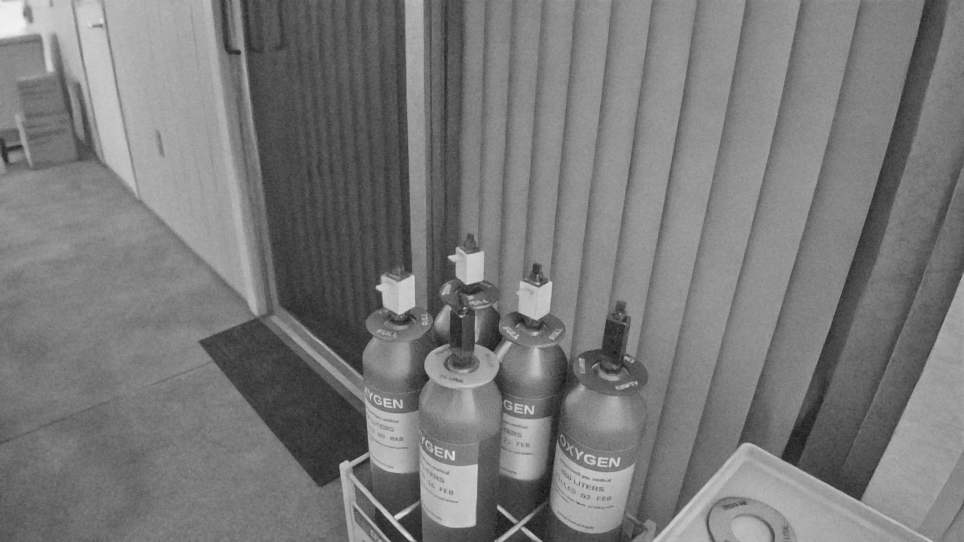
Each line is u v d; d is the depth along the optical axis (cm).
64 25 367.6
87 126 390.3
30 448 142.7
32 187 331.2
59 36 395.9
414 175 118.7
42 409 156.8
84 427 151.7
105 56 292.3
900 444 58.8
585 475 72.8
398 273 75.7
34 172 358.4
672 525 57.0
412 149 116.5
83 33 324.1
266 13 162.2
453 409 69.4
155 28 209.7
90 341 189.0
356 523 96.5
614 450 70.1
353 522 97.7
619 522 78.0
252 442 151.1
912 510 59.4
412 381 78.5
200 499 132.9
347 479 93.2
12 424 150.1
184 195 239.6
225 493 135.1
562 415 73.7
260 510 131.3
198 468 141.7
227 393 168.7
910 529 55.5
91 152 401.3
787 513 60.5
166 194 263.1
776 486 64.1
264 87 160.9
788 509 61.0
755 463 67.3
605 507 74.7
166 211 272.2
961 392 52.9
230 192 190.6
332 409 162.9
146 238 266.8
